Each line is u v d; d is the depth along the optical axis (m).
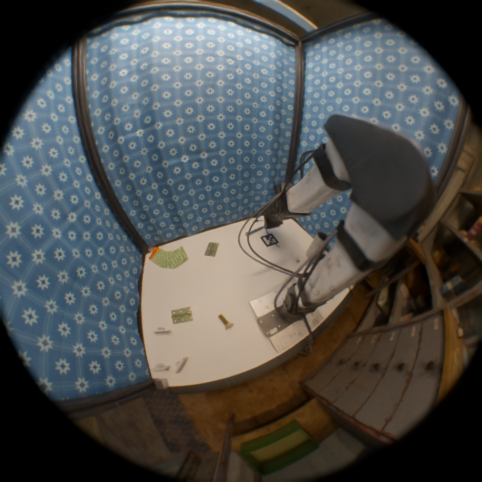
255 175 0.502
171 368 0.132
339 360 0.308
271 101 0.250
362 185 0.053
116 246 0.245
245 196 0.553
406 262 0.495
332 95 0.137
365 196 0.052
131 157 0.204
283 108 0.286
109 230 0.221
